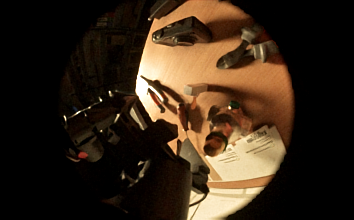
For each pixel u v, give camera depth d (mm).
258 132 107
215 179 212
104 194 1106
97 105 130
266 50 57
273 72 71
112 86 2189
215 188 242
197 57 160
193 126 229
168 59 219
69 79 782
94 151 120
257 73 91
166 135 92
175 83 229
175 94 242
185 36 111
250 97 112
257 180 112
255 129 115
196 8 106
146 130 87
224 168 179
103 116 132
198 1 94
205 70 159
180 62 195
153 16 153
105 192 1214
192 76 185
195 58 164
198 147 238
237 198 132
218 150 72
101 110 127
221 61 123
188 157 124
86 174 1055
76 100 1179
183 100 228
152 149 89
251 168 121
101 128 132
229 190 185
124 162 3629
